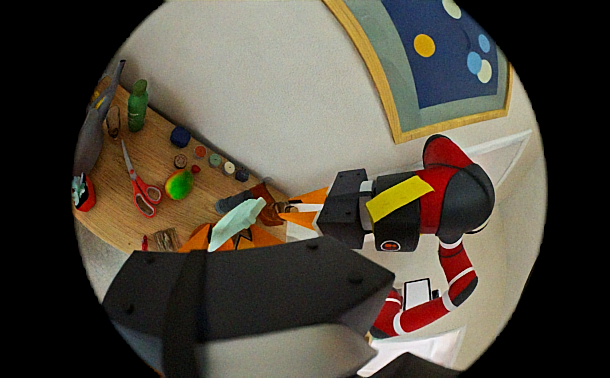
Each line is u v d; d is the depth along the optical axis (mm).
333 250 67
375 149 389
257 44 160
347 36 147
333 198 199
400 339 893
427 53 121
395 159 416
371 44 144
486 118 157
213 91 232
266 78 226
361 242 182
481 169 93
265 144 393
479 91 120
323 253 64
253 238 130
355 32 125
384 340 993
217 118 301
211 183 360
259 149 410
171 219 243
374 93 243
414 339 788
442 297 244
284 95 263
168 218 236
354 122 317
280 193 597
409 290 565
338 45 165
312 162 459
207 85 215
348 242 184
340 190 210
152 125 209
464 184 100
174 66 143
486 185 83
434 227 127
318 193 264
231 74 206
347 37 148
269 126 337
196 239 96
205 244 100
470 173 97
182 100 229
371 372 1281
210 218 336
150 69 111
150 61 93
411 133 290
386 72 186
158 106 215
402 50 137
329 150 408
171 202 251
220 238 133
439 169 134
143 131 186
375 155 411
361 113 292
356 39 136
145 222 181
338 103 276
